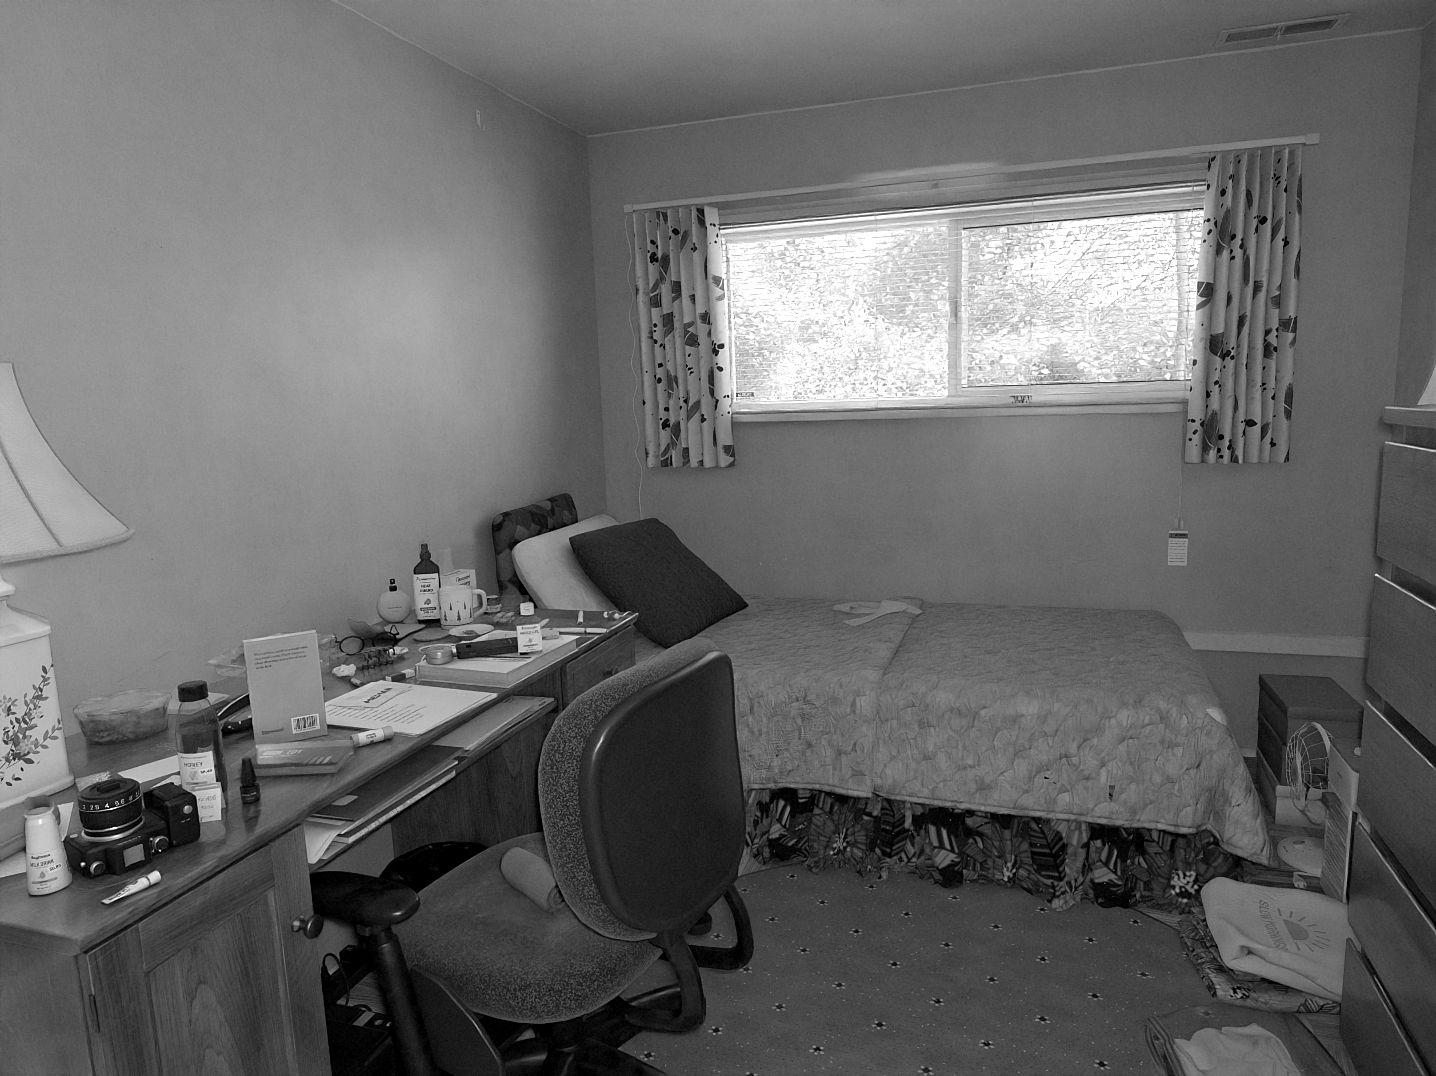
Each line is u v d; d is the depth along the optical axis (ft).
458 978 4.756
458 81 9.291
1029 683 8.055
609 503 12.655
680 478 12.277
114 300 5.881
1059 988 6.602
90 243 5.726
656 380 11.798
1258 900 6.689
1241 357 9.708
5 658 4.315
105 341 5.829
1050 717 7.762
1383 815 5.152
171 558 6.301
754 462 11.927
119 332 5.917
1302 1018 6.241
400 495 8.557
